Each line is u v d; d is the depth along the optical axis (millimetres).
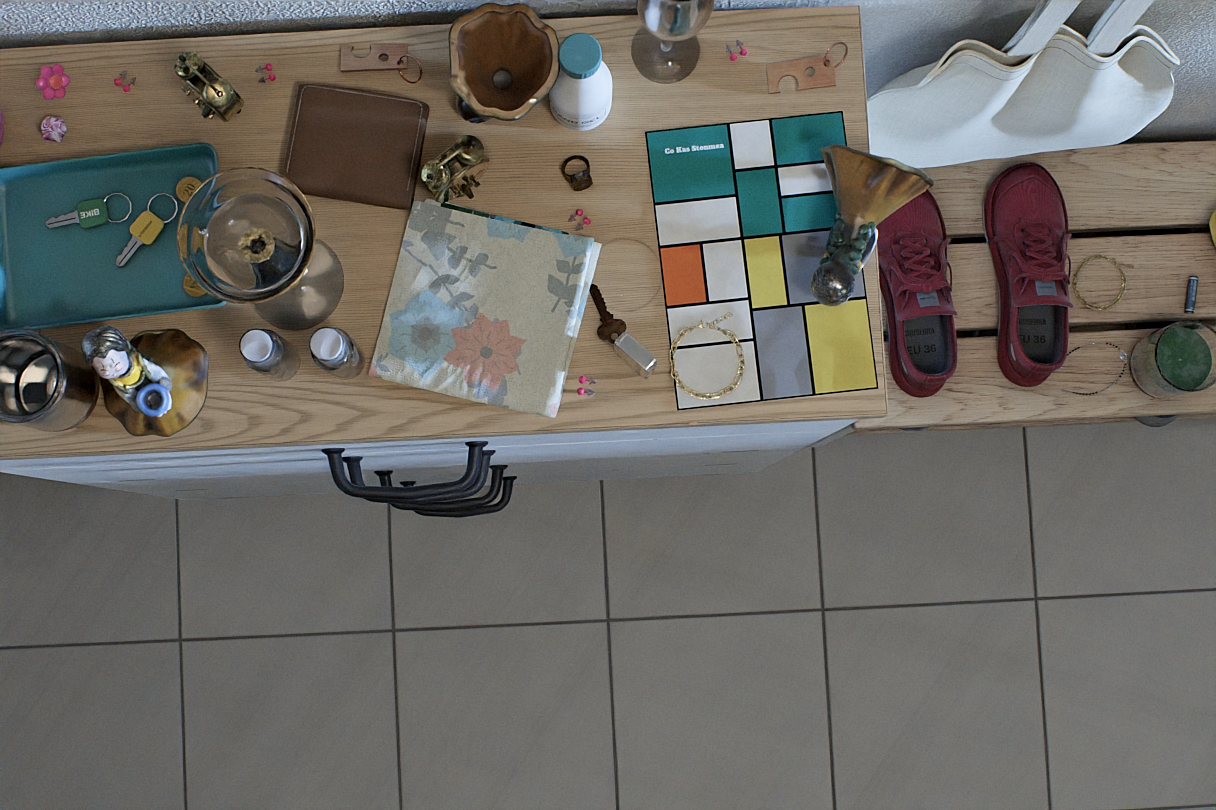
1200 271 1831
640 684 2235
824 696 2234
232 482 1843
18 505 2260
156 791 2223
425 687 2235
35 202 1330
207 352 1321
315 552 2253
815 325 1321
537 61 1241
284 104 1340
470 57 1234
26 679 2237
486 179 1334
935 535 2253
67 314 1322
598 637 2241
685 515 2257
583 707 2233
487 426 1315
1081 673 2235
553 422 1315
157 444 1314
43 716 2233
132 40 1390
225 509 2259
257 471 1669
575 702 2233
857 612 2244
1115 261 1833
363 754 2227
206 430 1315
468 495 1519
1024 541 2252
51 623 2244
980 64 1368
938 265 1768
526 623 2245
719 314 1322
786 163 1334
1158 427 2266
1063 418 1818
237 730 2230
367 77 1342
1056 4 1238
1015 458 2263
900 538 2253
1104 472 2261
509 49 1253
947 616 2243
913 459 2263
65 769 2226
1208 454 2263
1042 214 1787
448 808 2220
